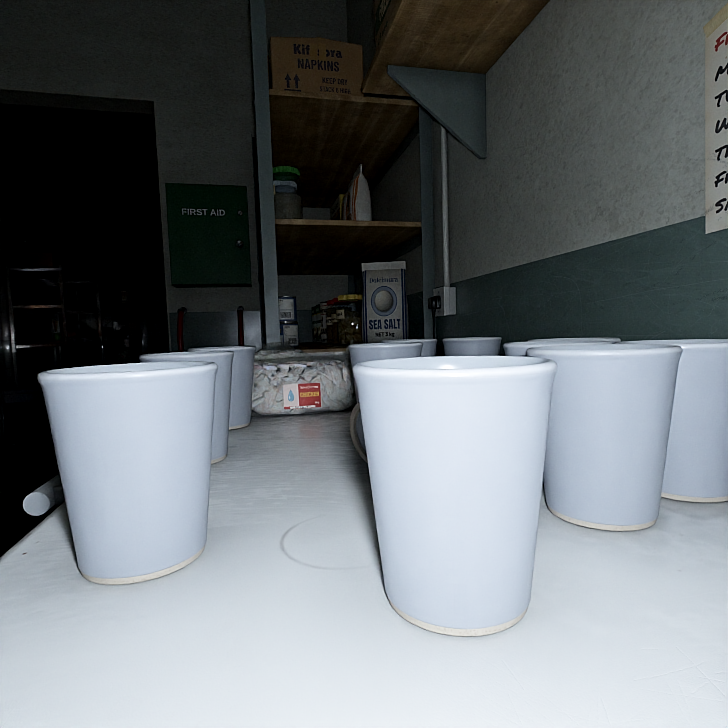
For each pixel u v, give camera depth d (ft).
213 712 0.478
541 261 2.961
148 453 0.710
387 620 0.619
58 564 0.807
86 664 0.556
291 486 1.174
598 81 2.421
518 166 3.163
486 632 0.577
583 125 2.541
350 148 5.465
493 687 0.499
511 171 3.250
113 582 0.728
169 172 7.553
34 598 0.703
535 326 3.056
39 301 15.789
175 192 7.135
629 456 0.829
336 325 5.639
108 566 0.722
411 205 5.277
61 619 0.647
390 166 5.797
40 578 0.761
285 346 4.869
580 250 2.607
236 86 7.703
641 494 0.844
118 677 0.533
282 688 0.507
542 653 0.548
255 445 1.624
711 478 0.966
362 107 4.482
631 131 2.229
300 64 4.566
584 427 0.845
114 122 13.571
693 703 0.471
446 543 0.557
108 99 7.363
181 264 7.211
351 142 5.294
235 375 1.880
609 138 2.365
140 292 31.203
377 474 0.608
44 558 0.831
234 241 7.363
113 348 19.850
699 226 1.916
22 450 14.278
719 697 0.478
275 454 1.493
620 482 0.838
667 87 2.032
